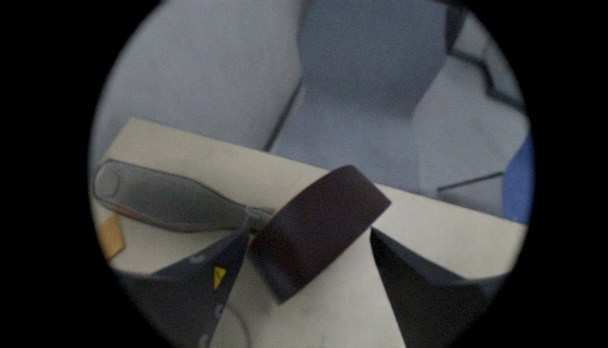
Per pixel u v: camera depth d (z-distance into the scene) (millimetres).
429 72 521
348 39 525
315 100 683
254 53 751
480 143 1184
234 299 205
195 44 473
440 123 1261
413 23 449
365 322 193
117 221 240
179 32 413
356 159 627
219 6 499
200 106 563
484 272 208
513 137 1210
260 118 961
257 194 263
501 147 1170
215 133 667
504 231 230
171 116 473
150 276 56
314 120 690
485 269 210
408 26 459
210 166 284
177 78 456
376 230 113
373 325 191
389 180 581
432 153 1152
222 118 681
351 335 188
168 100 450
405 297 79
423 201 254
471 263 215
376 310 198
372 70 578
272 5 755
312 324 194
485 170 1092
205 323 73
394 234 236
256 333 189
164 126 324
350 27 500
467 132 1226
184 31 425
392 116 656
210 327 77
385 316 195
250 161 287
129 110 359
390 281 92
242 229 111
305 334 189
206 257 80
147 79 378
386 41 505
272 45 866
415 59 514
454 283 56
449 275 68
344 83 631
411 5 420
